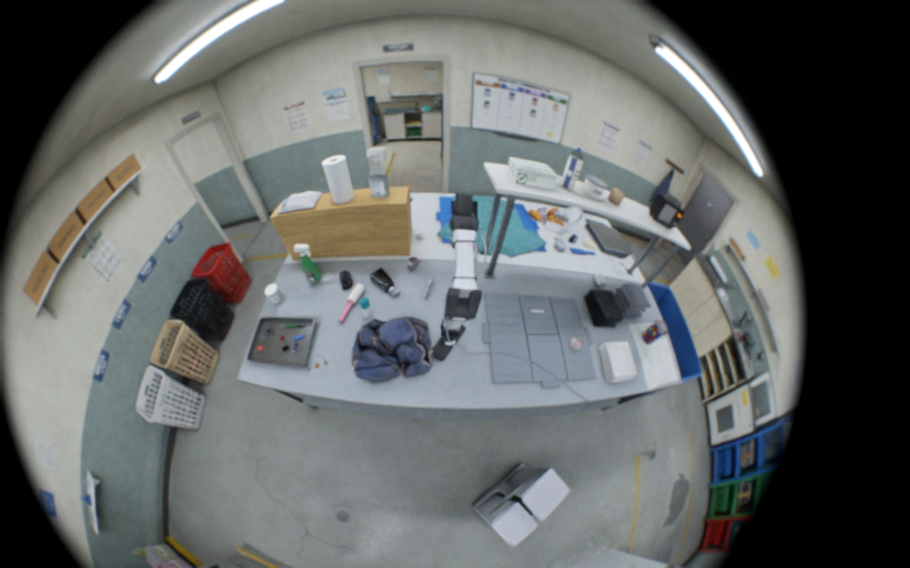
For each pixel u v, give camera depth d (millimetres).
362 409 1503
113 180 566
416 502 1329
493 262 1093
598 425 1412
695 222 1731
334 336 1065
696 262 1282
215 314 2132
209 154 2163
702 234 1609
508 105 1678
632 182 1886
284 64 1283
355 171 2739
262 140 2184
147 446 1137
